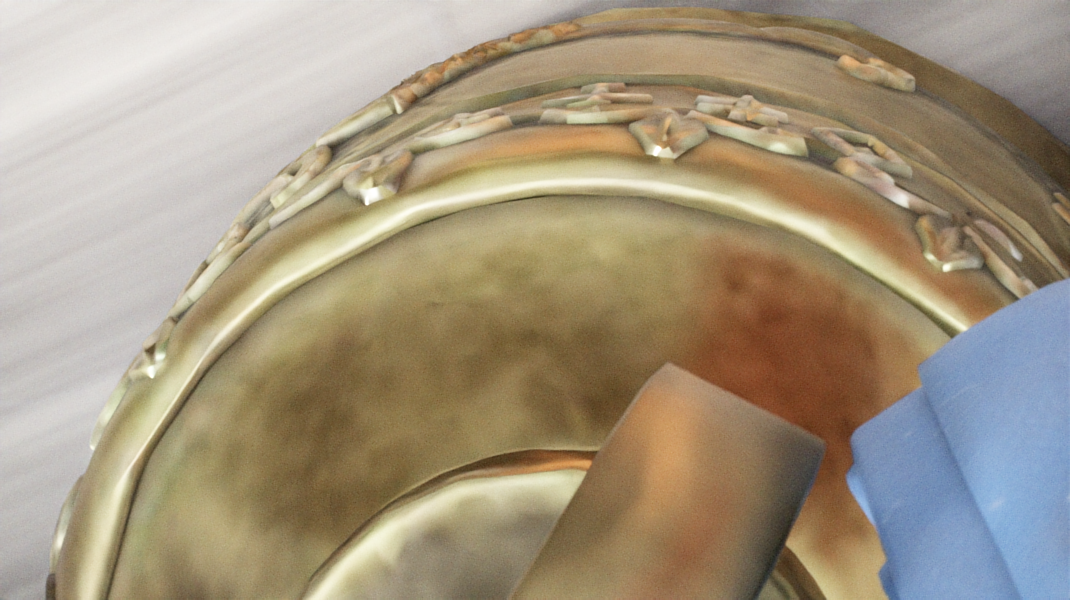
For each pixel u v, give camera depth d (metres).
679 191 0.117
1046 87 0.187
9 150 0.198
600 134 0.120
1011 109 0.181
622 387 0.112
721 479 0.073
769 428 0.078
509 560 0.103
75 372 0.198
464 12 0.193
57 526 0.127
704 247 0.117
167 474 0.121
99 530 0.122
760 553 0.071
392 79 0.194
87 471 0.124
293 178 0.148
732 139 0.121
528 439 0.110
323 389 0.117
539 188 0.118
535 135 0.121
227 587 0.116
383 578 0.105
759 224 0.117
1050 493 0.069
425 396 0.114
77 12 0.197
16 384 0.198
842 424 0.113
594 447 0.109
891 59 0.181
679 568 0.069
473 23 0.193
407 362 0.115
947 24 0.188
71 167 0.197
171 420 0.122
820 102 0.139
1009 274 0.120
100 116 0.197
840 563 0.109
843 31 0.183
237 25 0.195
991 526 0.070
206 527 0.118
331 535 0.111
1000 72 0.187
